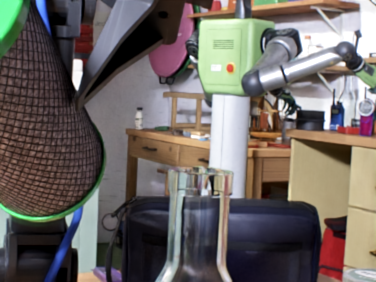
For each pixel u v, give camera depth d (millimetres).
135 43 397
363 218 2836
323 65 2573
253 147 3383
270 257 902
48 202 386
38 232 719
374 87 2620
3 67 287
